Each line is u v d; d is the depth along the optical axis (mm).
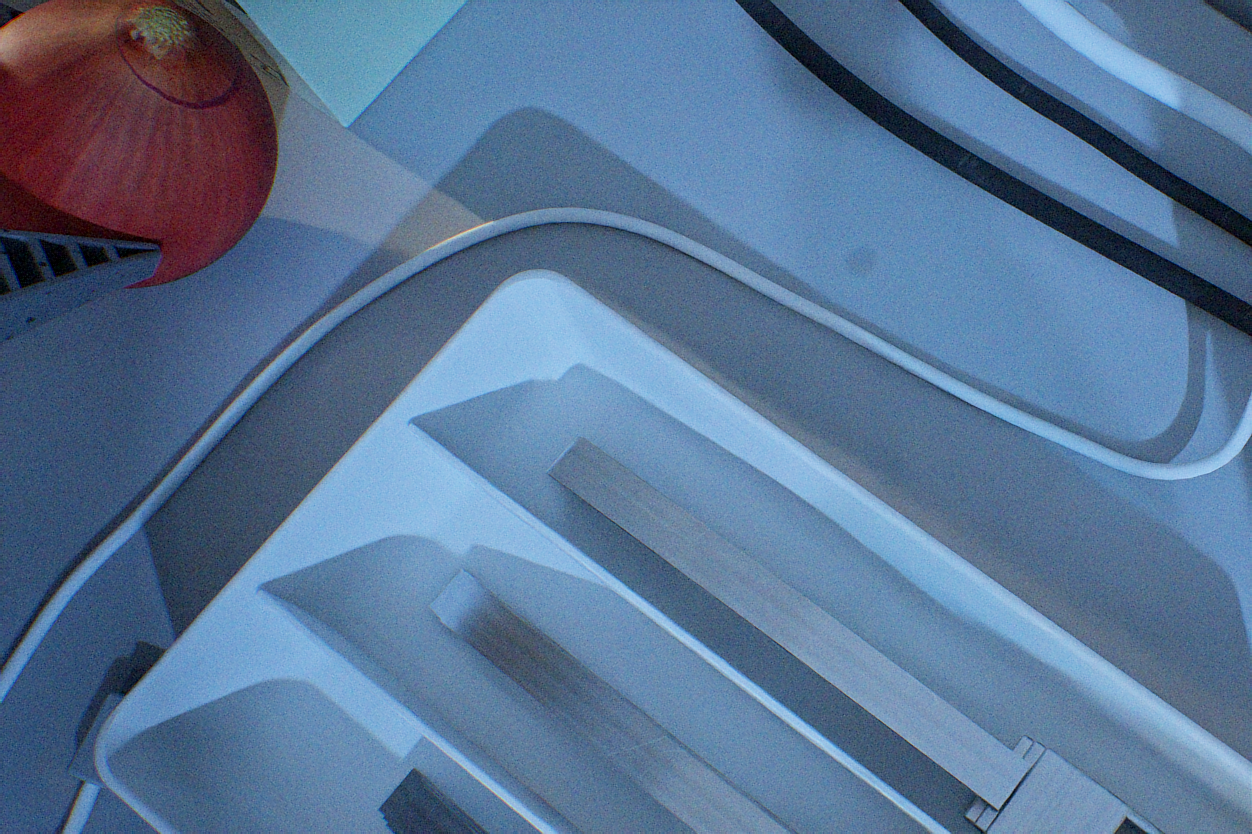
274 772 381
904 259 423
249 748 383
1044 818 350
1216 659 383
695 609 390
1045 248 422
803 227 428
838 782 374
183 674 360
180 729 369
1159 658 384
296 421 416
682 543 373
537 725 382
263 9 397
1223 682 381
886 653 384
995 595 351
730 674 352
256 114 398
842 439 407
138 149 373
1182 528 395
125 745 355
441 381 380
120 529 404
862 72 443
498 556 397
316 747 383
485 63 450
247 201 402
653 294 423
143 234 384
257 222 437
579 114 443
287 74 430
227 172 391
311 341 421
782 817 372
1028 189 421
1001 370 411
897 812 371
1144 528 395
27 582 405
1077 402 407
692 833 372
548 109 444
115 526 409
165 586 403
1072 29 386
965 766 351
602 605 391
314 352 423
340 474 368
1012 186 421
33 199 372
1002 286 419
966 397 406
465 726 383
